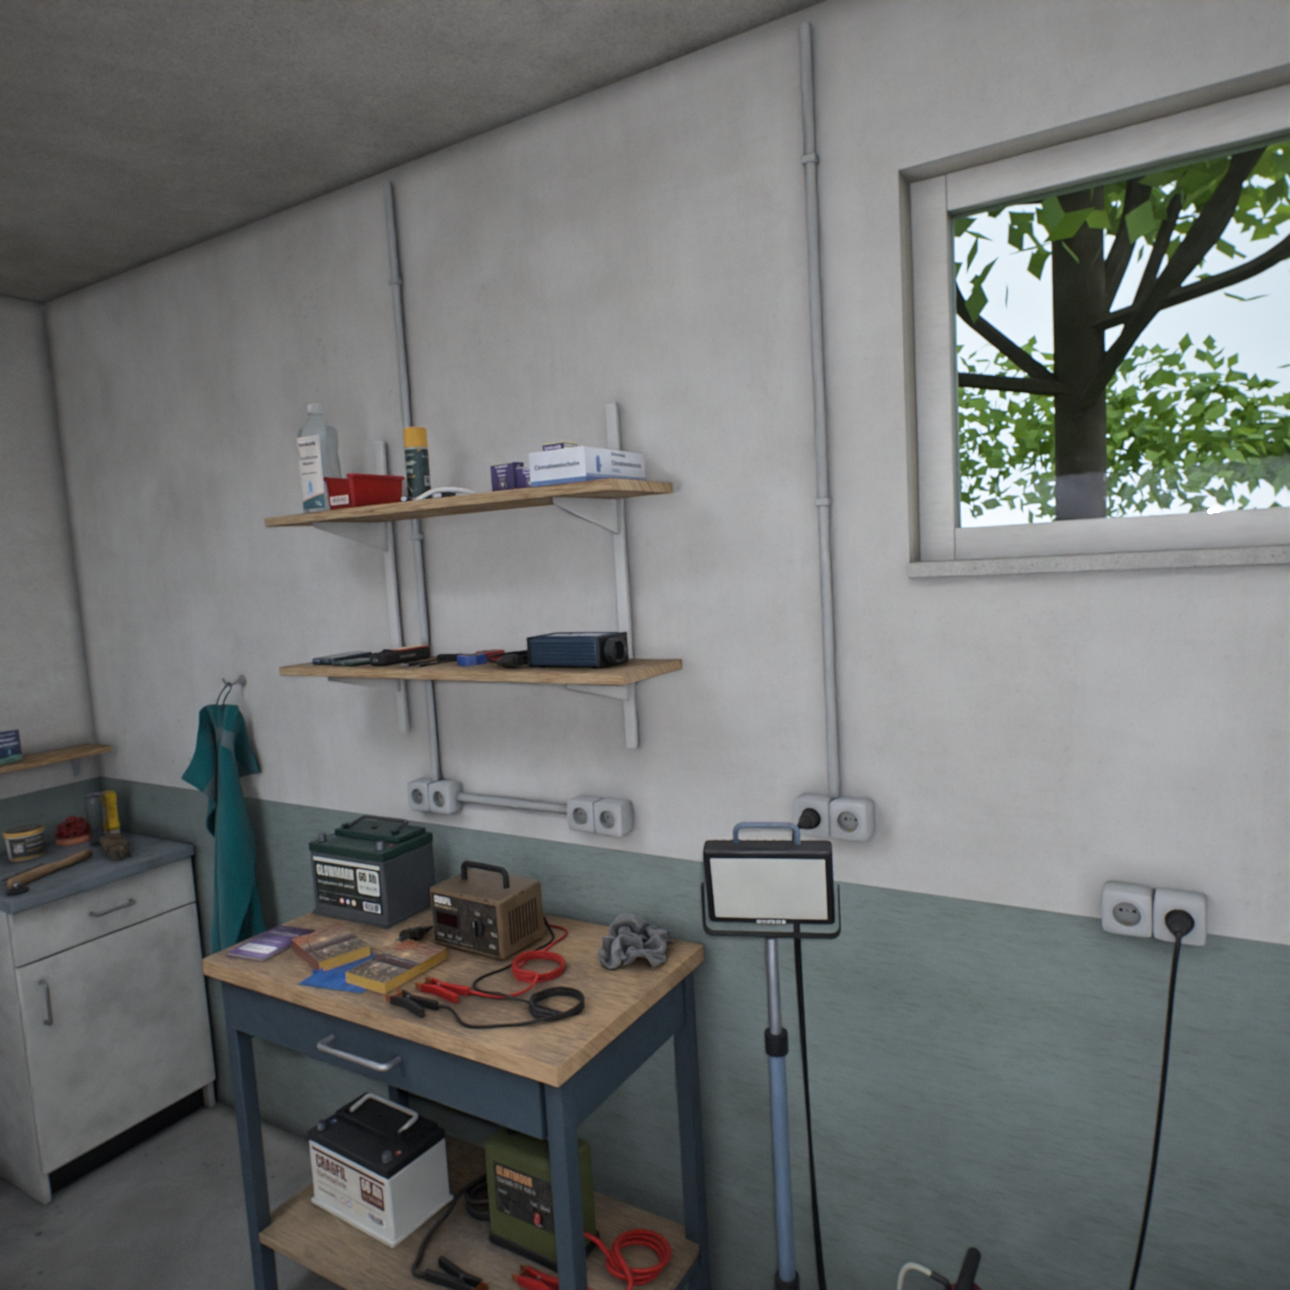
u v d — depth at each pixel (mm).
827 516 1621
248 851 2531
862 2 1507
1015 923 1550
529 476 1739
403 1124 2057
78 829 2889
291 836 2558
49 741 2925
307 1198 2107
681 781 1865
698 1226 1894
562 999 1670
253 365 2410
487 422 2021
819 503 1620
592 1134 2102
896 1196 1723
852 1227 1779
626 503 1857
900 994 1672
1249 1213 1415
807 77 1546
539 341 1923
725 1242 1942
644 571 1854
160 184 2090
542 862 2086
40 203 2154
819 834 1670
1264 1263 1413
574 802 1959
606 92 1773
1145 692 1407
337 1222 2024
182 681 2748
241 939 2616
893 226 1522
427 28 1548
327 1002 1735
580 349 1872
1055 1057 1541
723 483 1739
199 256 2475
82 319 2802
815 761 1706
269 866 2628
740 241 1665
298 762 2504
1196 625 1362
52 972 2466
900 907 1653
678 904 1904
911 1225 1714
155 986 2708
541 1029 1567
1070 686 1462
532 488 1664
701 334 1727
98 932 2569
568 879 2052
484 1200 2010
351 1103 2151
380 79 1699
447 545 2125
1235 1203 1424
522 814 2101
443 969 1824
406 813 2303
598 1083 1587
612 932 1862
